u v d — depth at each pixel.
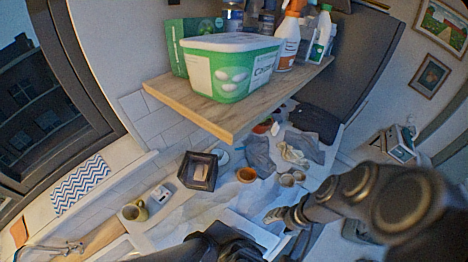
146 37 0.247
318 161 0.723
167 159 0.571
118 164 0.427
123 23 0.189
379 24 0.393
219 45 0.152
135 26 0.212
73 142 0.363
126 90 0.297
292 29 0.264
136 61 0.270
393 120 0.961
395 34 0.363
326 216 0.127
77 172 0.377
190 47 0.177
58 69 0.220
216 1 0.286
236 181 0.647
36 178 0.262
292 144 0.808
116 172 0.405
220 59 0.171
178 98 0.250
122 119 0.332
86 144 0.411
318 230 1.101
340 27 0.573
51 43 0.163
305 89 1.055
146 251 0.390
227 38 0.187
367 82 0.679
